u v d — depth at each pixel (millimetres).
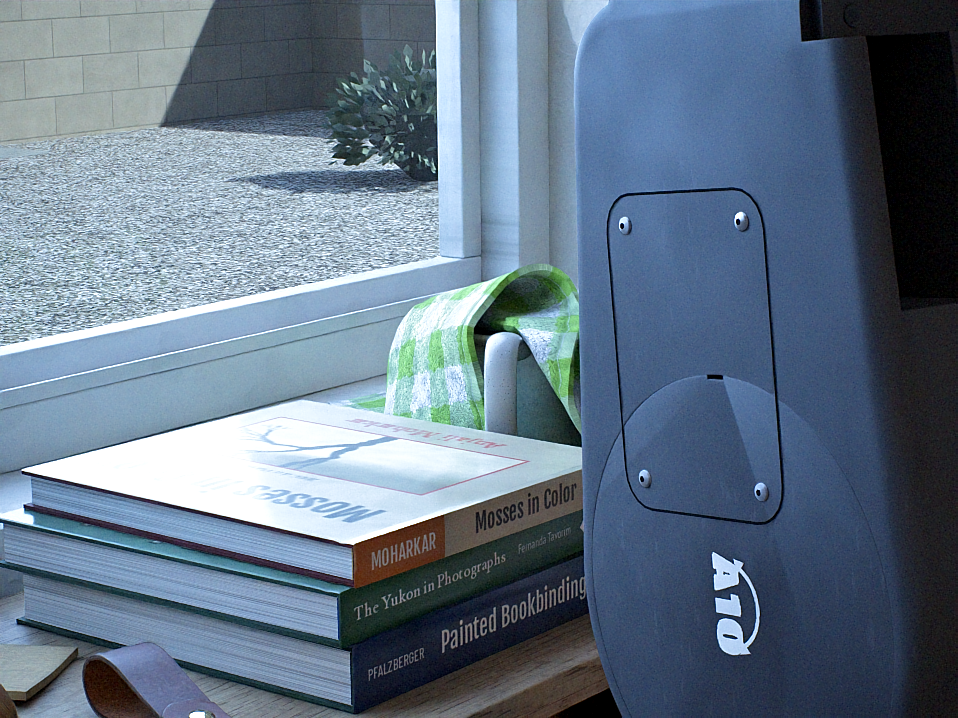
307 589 973
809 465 613
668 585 673
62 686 1015
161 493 1051
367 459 1112
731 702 654
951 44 602
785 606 629
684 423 657
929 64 609
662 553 673
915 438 587
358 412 1217
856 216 588
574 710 1552
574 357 1200
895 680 595
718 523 649
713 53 627
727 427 641
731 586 648
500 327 1217
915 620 588
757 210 619
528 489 1056
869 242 587
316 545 982
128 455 1126
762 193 616
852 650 608
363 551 969
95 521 1071
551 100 1660
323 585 973
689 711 671
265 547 1003
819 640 618
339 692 983
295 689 999
